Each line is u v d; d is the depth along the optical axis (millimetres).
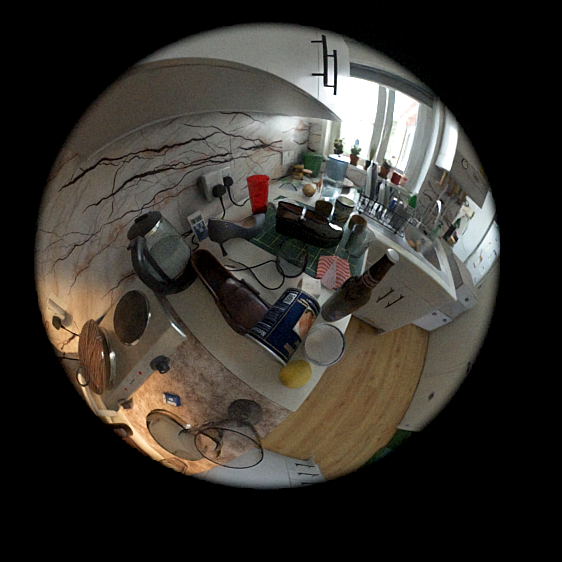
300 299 217
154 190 292
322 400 644
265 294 350
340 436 324
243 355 253
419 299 470
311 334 258
